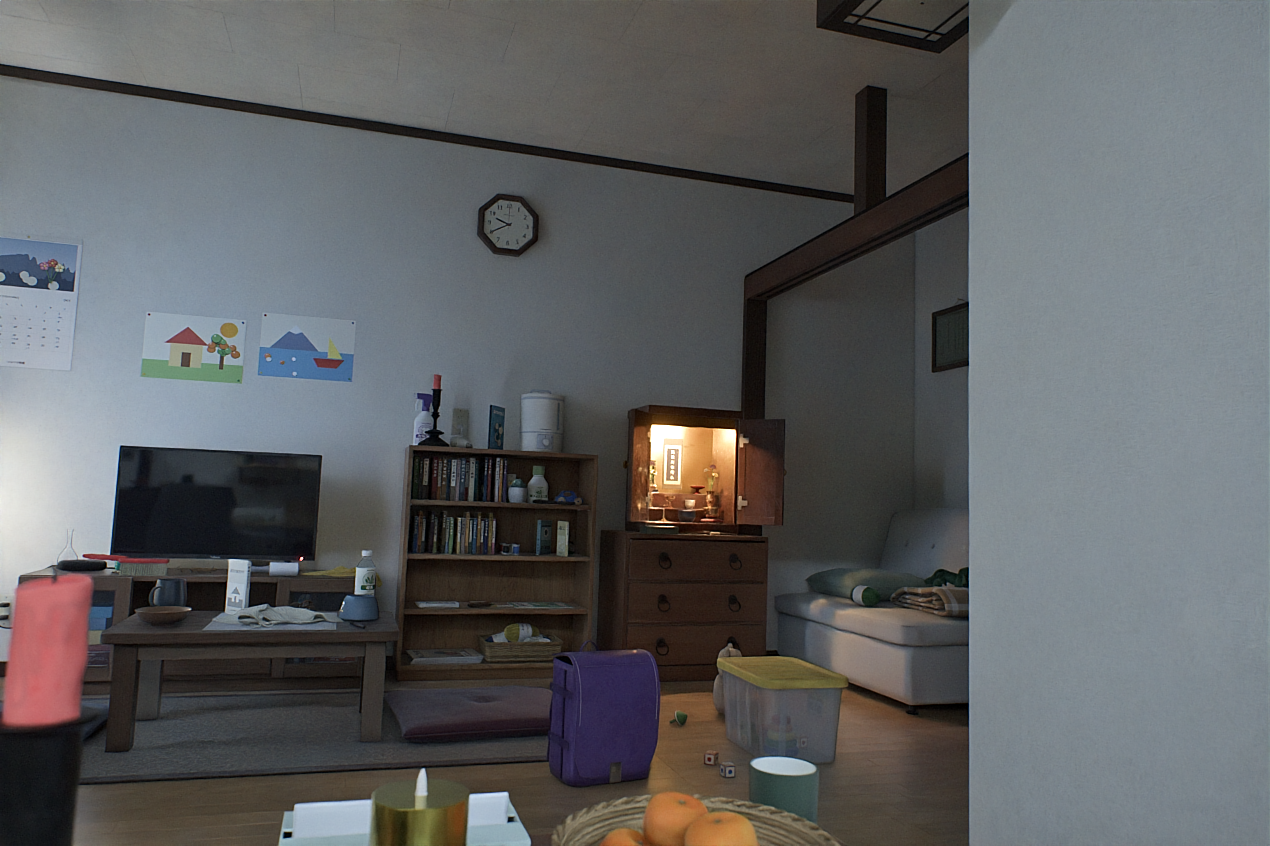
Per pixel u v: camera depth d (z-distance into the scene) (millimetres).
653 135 4050
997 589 1321
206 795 2180
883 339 4704
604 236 4291
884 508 4624
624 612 3748
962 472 4324
